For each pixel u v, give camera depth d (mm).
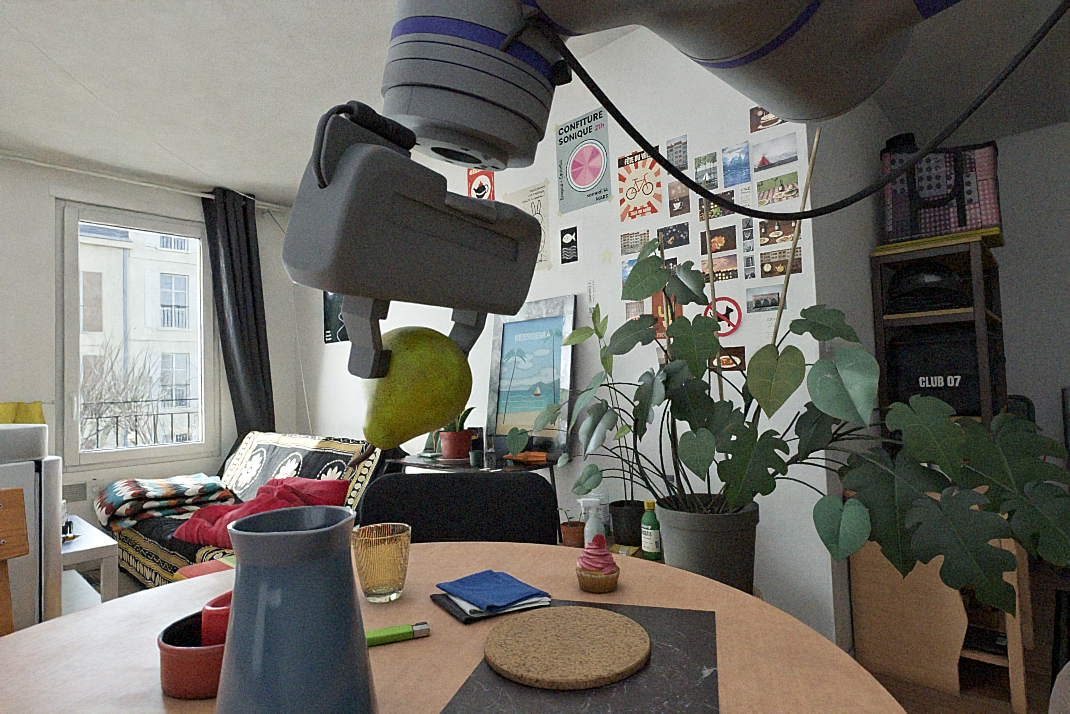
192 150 3426
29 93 2727
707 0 247
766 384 1494
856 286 2357
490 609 754
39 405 3325
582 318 2585
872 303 2544
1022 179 3259
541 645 646
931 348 2446
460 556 1032
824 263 2048
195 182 3943
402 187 290
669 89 2295
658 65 2330
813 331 1521
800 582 1947
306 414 4373
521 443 2181
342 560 488
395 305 3581
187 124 3096
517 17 299
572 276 2625
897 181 2527
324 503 2521
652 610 758
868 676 576
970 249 2297
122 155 3461
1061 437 3142
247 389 4079
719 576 1598
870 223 2600
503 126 313
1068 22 2224
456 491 1394
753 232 2062
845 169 2331
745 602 776
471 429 2553
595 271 2537
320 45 2431
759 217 356
